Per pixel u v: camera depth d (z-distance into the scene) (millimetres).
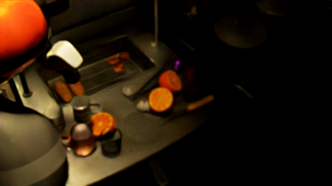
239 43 1060
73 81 887
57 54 803
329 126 1449
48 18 1532
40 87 1399
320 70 1191
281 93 1121
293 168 1329
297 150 1404
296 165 1336
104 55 1585
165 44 1424
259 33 1056
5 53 409
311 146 1391
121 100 1204
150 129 1038
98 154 1013
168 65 1288
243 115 1068
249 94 975
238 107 1051
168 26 1514
